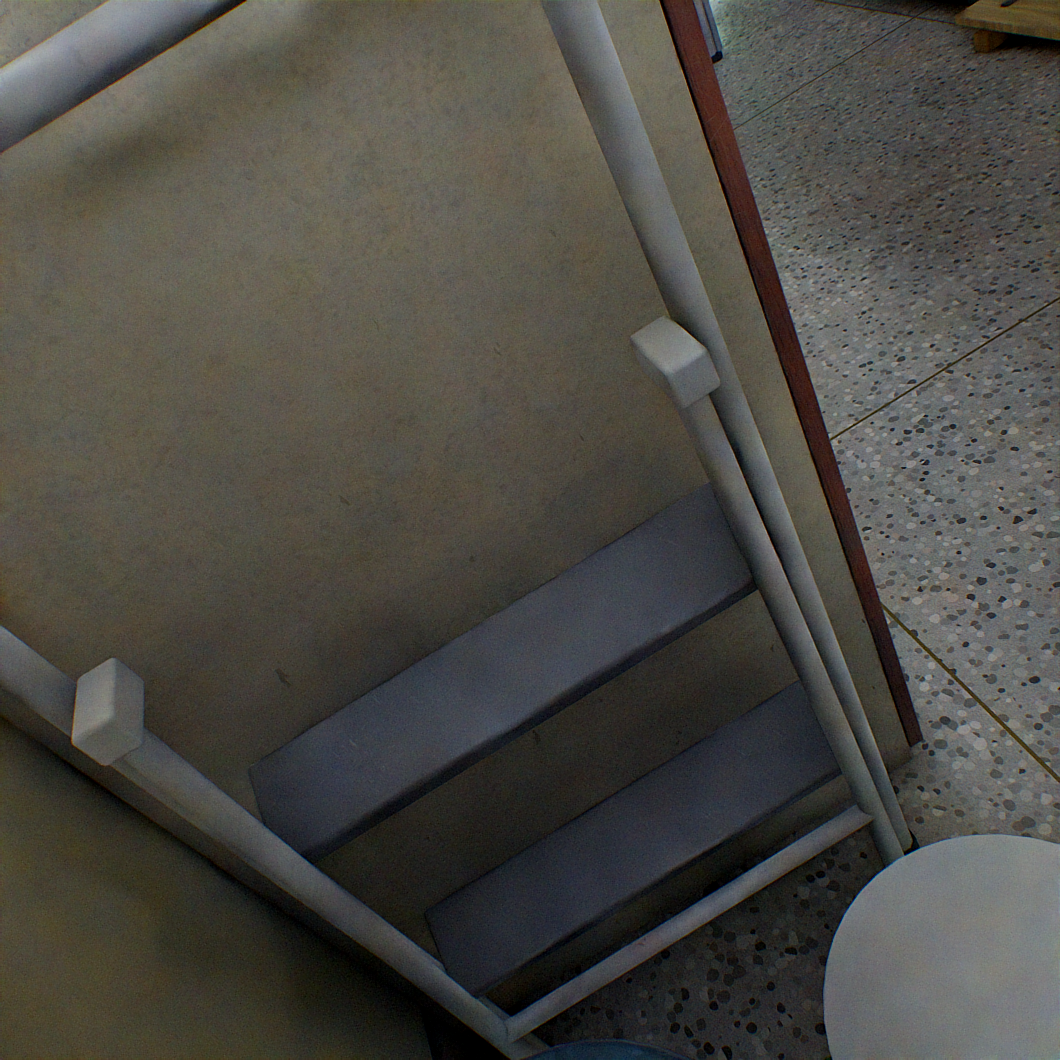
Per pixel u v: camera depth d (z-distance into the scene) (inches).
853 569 29.51
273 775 23.20
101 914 21.68
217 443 20.16
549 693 22.04
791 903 34.74
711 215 21.16
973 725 36.44
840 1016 22.07
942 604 40.68
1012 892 21.86
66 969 19.70
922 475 46.08
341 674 24.73
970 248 56.55
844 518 28.12
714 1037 32.72
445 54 17.56
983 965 21.02
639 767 31.09
